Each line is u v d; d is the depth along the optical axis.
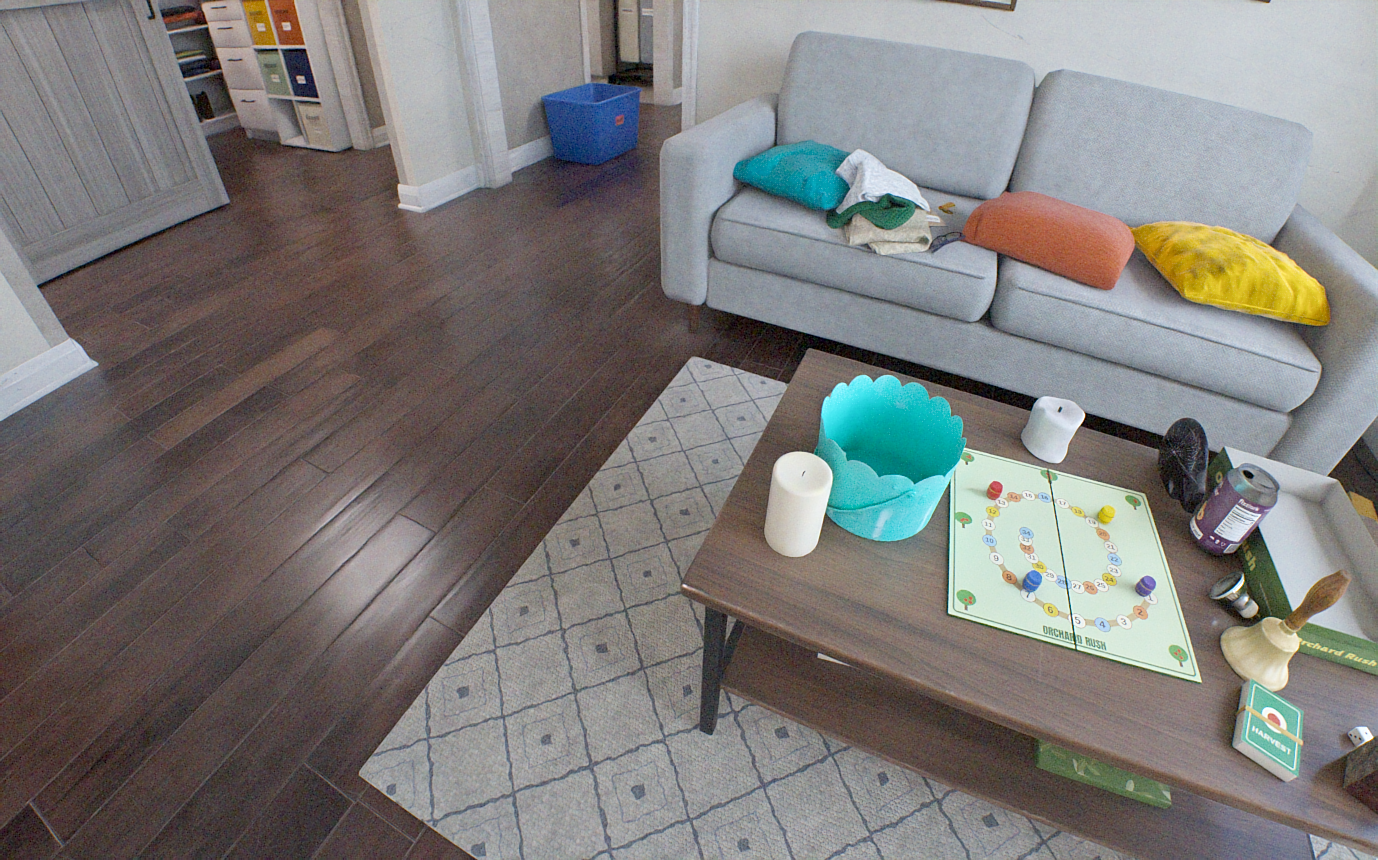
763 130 1.785
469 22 2.415
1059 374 1.410
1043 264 1.354
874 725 0.810
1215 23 1.442
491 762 0.877
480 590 1.124
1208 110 1.374
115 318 1.854
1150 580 0.650
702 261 1.648
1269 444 1.265
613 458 1.421
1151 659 0.594
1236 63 1.471
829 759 0.908
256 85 3.342
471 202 2.740
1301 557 0.708
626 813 0.835
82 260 2.165
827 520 0.740
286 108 3.497
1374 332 1.026
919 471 0.803
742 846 0.808
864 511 0.681
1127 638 0.614
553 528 1.247
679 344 1.835
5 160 1.822
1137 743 0.527
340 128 3.357
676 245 1.634
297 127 3.610
